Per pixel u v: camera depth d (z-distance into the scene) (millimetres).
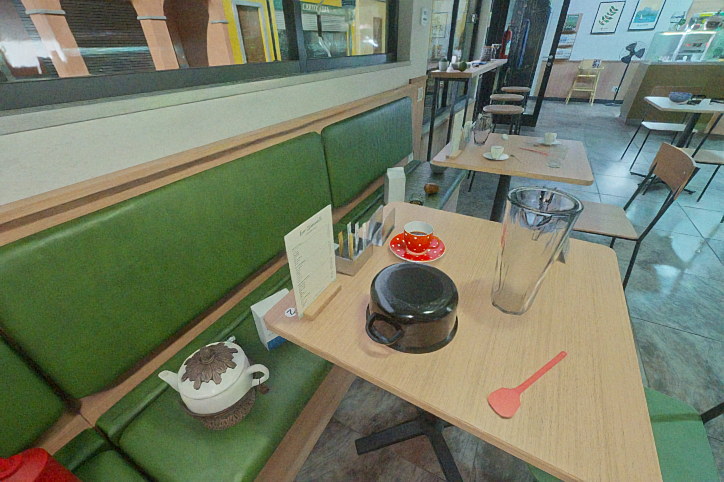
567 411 495
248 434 750
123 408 812
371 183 2083
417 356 587
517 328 640
